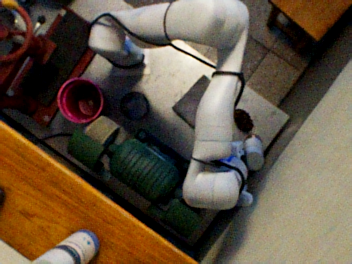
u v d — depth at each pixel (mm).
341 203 509
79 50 1396
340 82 1034
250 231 863
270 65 2152
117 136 1436
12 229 753
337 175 592
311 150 843
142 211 1443
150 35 893
